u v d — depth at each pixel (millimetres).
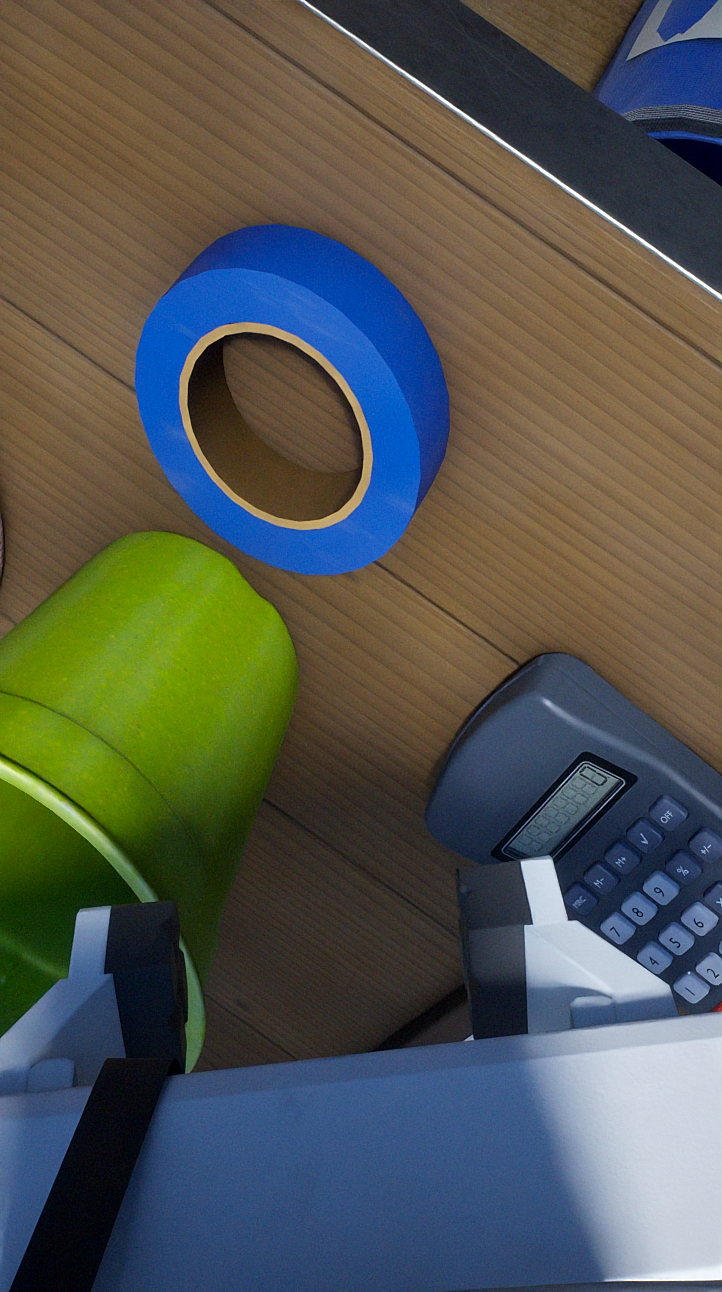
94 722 425
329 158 403
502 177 387
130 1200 192
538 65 409
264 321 410
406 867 539
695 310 387
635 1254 181
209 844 439
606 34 1085
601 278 391
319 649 498
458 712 490
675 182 404
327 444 453
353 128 396
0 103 433
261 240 413
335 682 504
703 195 406
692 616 436
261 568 489
